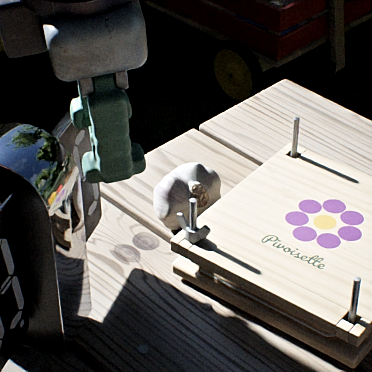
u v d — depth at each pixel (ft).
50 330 2.436
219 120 3.362
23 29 1.567
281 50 7.361
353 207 2.755
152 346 2.517
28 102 7.867
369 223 2.697
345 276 2.526
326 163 2.925
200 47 8.572
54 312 2.390
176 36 8.735
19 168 2.164
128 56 1.541
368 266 2.556
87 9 1.484
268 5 7.210
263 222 2.704
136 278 2.724
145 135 7.477
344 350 2.431
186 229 2.629
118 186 3.065
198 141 3.261
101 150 1.725
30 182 2.160
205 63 8.348
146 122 7.622
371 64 8.316
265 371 2.446
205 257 2.589
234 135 3.288
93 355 2.495
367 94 7.931
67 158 2.278
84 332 2.559
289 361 2.473
